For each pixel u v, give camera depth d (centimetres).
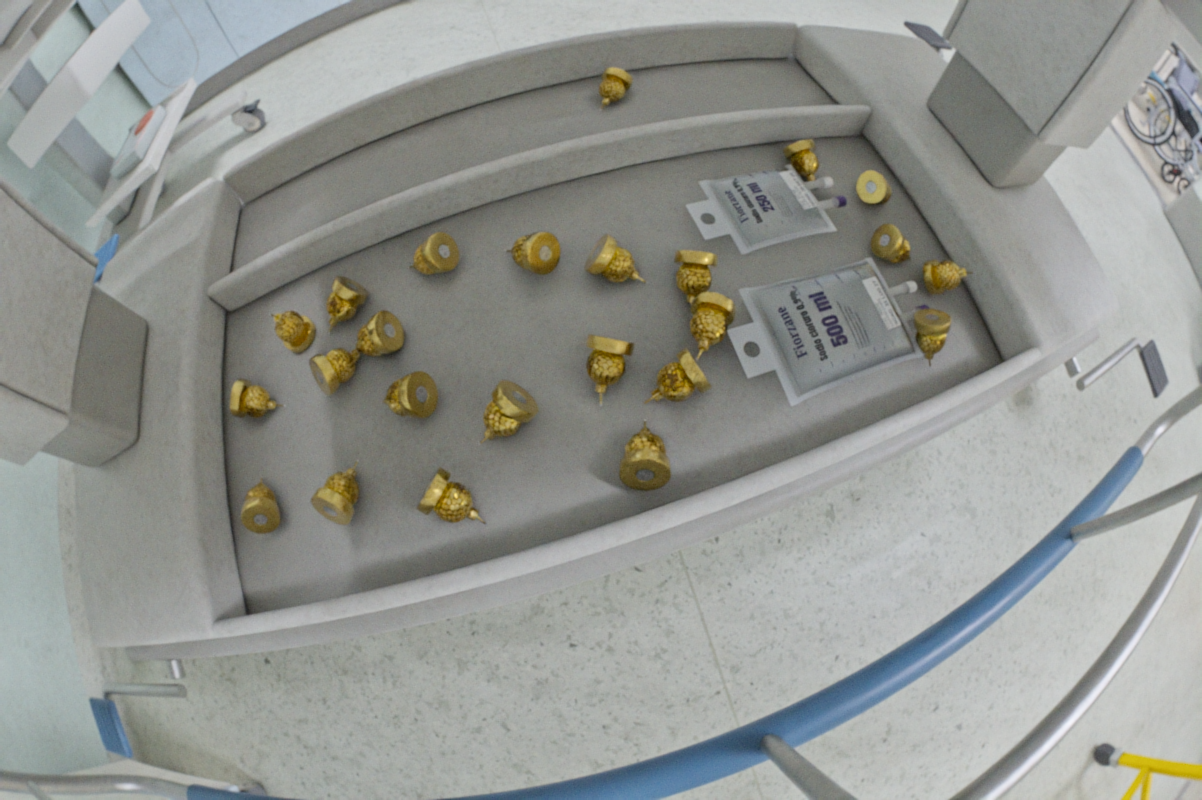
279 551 33.9
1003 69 27.0
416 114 46.4
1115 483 25.4
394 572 33.8
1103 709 44.2
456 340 39.5
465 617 56.9
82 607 47.0
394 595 27.2
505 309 40.3
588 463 36.4
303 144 42.6
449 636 56.1
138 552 27.0
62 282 19.1
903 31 103.4
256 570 33.3
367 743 50.6
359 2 99.7
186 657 30.4
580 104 48.5
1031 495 60.0
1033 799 40.7
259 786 44.5
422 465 36.3
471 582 27.7
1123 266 77.4
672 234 42.5
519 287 40.9
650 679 54.6
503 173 40.3
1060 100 22.5
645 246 42.1
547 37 93.2
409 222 41.6
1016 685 50.1
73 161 41.8
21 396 14.1
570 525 35.0
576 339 39.4
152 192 68.2
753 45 49.4
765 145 46.5
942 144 39.9
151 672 49.8
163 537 27.6
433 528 34.9
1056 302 34.0
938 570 57.4
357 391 38.2
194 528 28.6
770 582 58.1
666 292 40.7
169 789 17.8
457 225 43.2
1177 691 38.2
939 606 55.8
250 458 36.4
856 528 59.9
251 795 20.0
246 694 51.2
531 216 43.3
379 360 39.0
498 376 38.5
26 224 13.3
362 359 39.1
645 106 48.3
